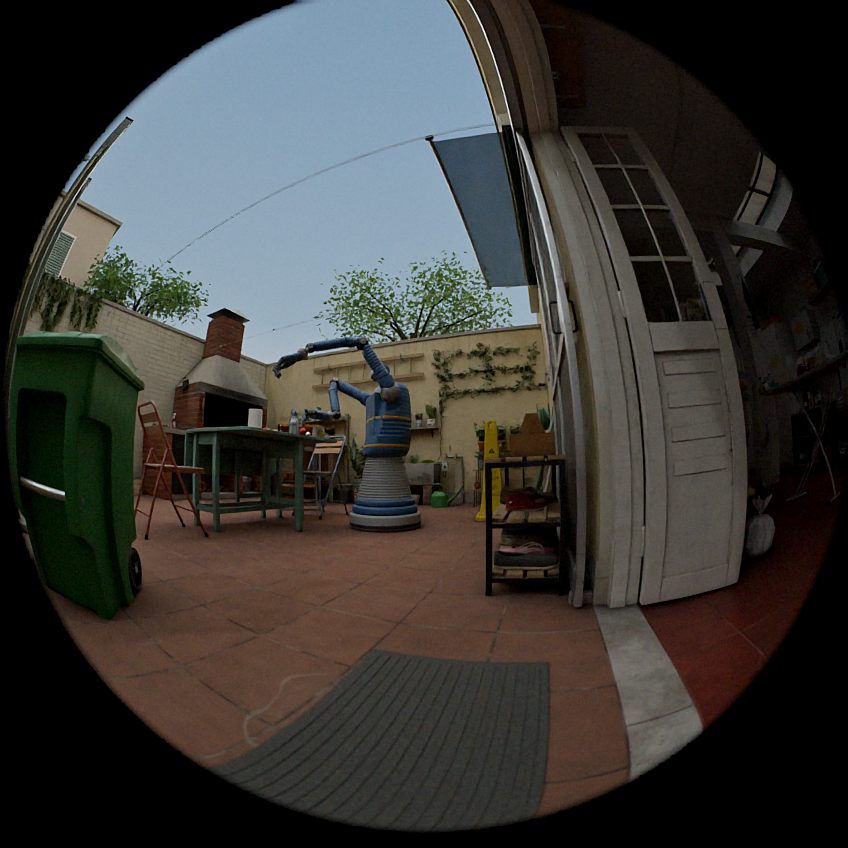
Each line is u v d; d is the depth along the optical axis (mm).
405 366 5186
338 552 1802
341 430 5359
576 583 910
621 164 1018
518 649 701
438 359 5036
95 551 503
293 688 498
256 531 2189
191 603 802
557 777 216
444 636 813
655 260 946
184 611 727
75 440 481
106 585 512
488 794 204
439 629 861
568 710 407
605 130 1060
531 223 1973
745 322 1931
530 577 1089
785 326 2537
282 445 2779
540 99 997
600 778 168
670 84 863
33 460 410
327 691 511
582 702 422
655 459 859
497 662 643
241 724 321
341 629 837
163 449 3263
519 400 4566
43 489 388
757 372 1849
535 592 1110
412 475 4512
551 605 966
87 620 359
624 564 862
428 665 646
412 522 2603
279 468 3078
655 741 204
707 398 829
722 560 716
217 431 2106
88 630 316
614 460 934
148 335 3611
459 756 318
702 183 1752
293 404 5767
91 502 539
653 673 434
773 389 1536
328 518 3109
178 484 3390
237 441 2285
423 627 877
